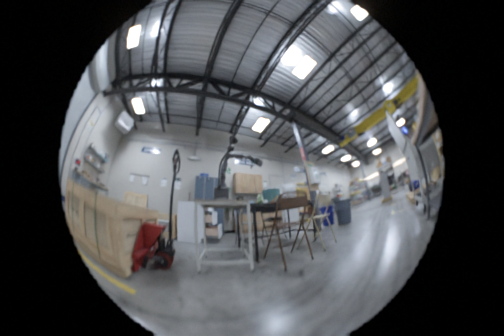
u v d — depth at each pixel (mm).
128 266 282
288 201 1103
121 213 422
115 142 2463
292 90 3362
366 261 409
